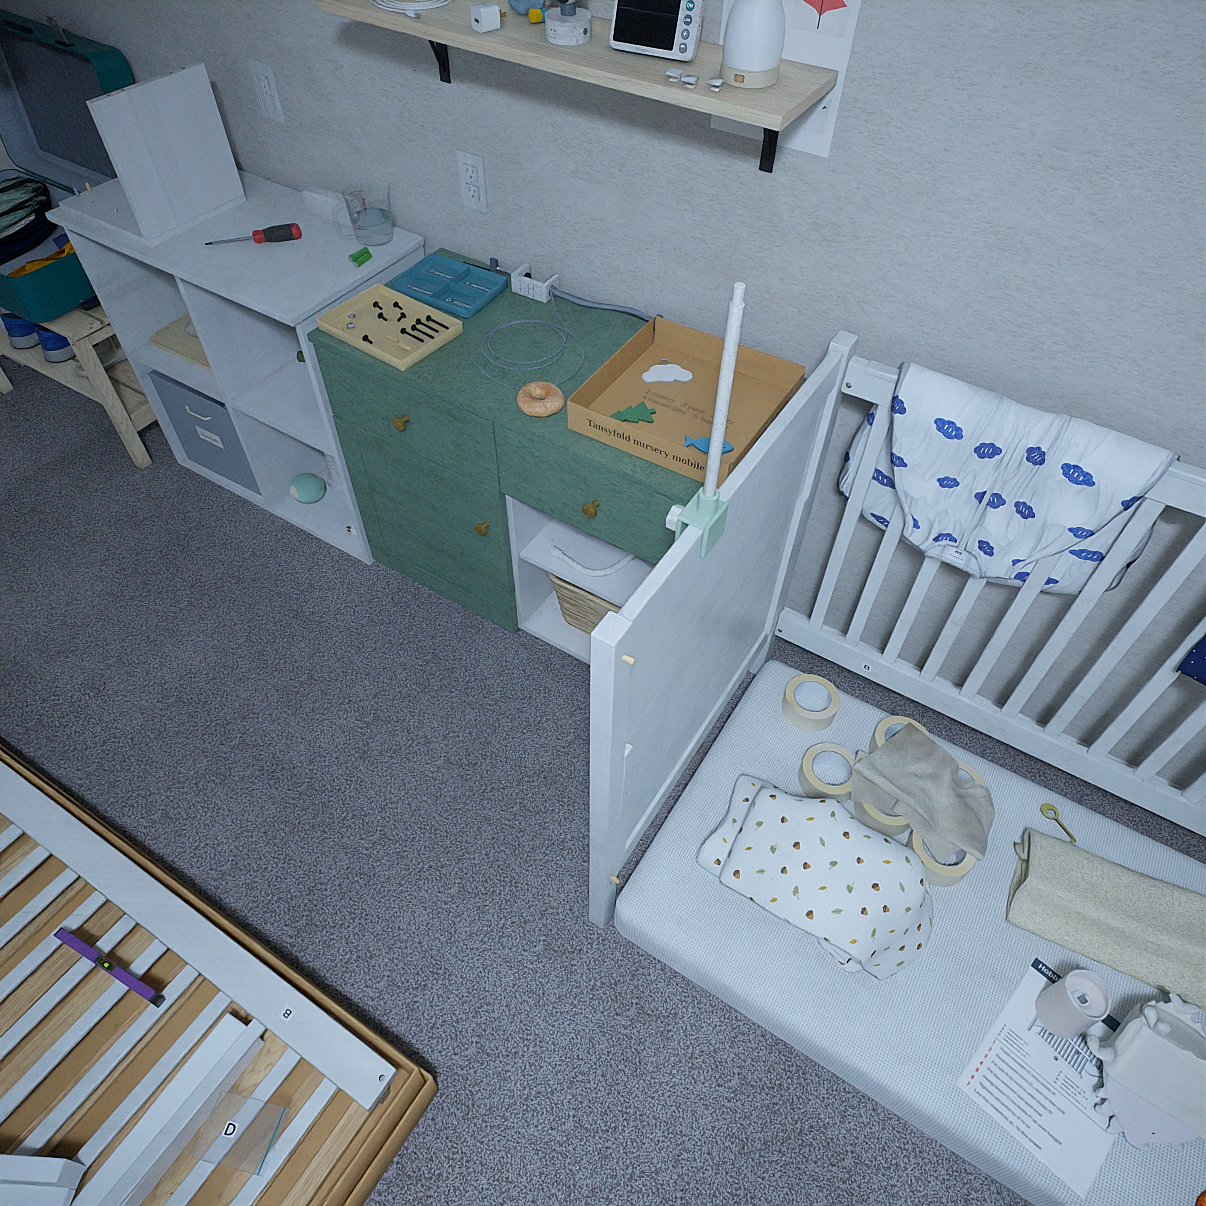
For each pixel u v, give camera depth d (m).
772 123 1.186
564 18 1.326
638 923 1.575
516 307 1.777
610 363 1.566
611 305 1.745
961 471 1.386
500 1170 1.430
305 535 2.370
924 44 1.207
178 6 1.929
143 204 1.832
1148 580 1.545
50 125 2.416
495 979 1.621
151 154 1.804
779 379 1.597
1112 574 1.409
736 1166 1.439
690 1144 1.457
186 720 1.980
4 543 2.333
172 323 2.309
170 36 2.003
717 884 1.612
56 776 1.885
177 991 1.517
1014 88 1.184
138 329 2.254
